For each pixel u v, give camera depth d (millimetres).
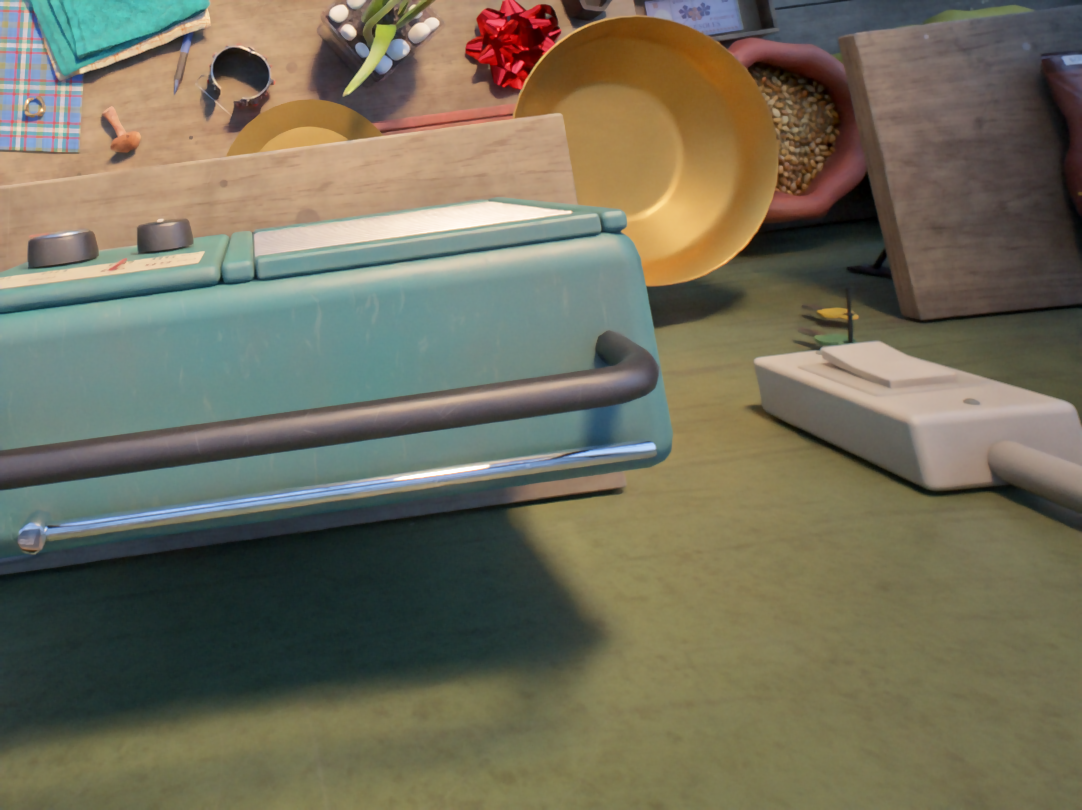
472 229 271
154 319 263
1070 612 285
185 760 259
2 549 255
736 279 867
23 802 252
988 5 1185
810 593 305
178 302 265
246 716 275
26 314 266
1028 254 631
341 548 383
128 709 287
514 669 281
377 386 260
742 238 685
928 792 220
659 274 689
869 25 1181
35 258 338
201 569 380
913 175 638
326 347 261
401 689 278
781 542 341
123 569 390
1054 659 264
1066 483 335
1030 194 636
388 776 241
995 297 627
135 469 215
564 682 272
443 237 270
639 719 252
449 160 418
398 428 216
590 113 761
